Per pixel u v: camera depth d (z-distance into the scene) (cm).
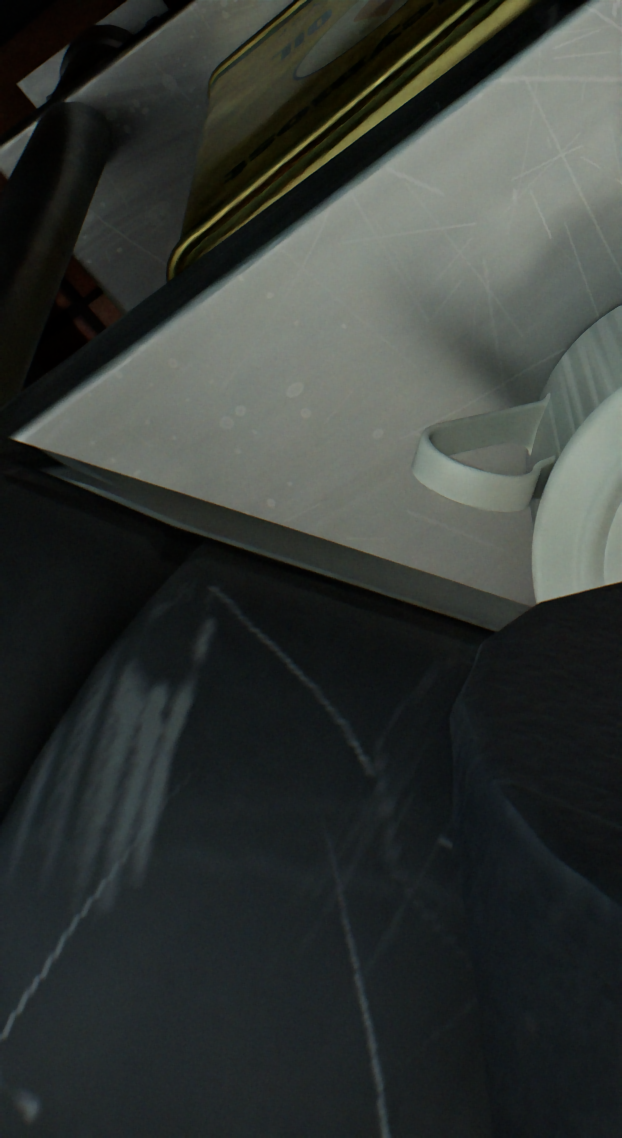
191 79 127.8
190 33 127.3
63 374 62.8
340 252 60.6
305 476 61.8
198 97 128.0
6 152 127.6
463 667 5.2
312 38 114.5
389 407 61.6
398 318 61.1
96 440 61.0
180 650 5.1
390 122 62.9
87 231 129.0
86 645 5.1
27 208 106.4
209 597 5.3
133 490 6.0
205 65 127.7
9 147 127.6
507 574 62.9
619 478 55.1
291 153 94.2
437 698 5.1
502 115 60.3
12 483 5.6
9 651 5.0
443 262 61.0
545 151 60.6
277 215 62.3
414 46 93.9
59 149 117.3
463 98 60.2
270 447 61.5
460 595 5.9
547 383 61.5
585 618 5.5
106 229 129.1
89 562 5.3
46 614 5.1
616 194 61.0
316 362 61.2
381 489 62.1
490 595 6.0
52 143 118.3
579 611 5.6
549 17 61.1
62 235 106.3
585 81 60.3
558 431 57.9
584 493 55.4
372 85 94.0
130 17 146.5
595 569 55.6
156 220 129.2
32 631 5.1
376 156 60.6
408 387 61.6
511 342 61.6
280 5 127.4
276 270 60.6
